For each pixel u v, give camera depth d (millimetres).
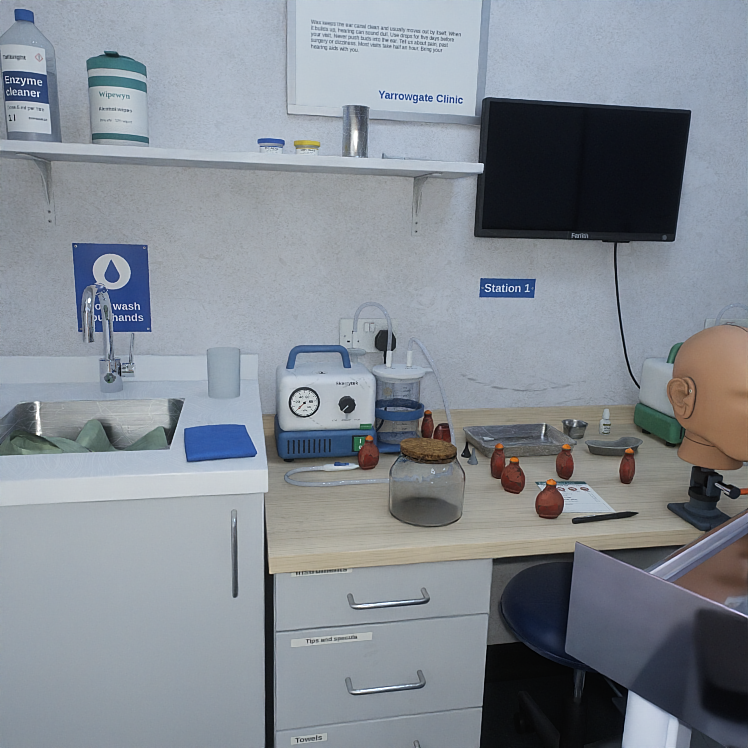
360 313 1626
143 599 1052
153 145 1457
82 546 1015
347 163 1349
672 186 1627
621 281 1740
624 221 1623
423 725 1206
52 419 1362
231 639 1097
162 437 1372
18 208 1434
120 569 1035
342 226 1572
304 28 1456
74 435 1377
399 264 1618
